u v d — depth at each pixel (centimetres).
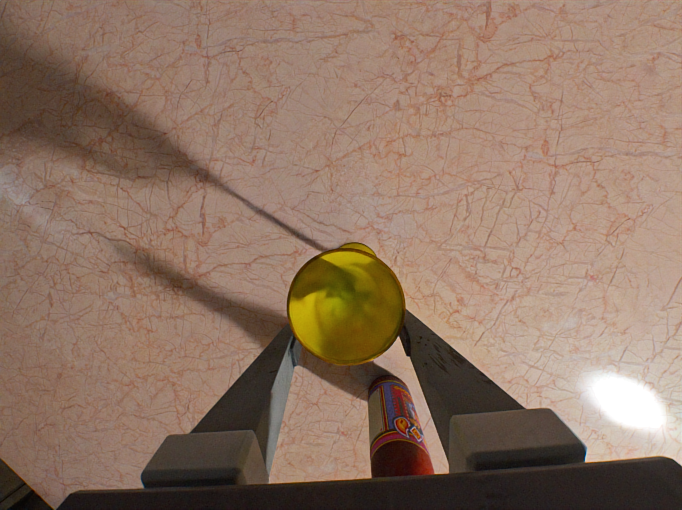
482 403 6.9
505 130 23.1
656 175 22.0
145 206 27.7
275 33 24.5
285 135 25.3
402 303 10.8
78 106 27.5
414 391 26.3
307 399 27.7
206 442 6.5
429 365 8.6
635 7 21.0
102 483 32.0
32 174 29.0
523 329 24.5
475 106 23.2
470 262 24.5
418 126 23.9
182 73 25.9
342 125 24.6
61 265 29.7
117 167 27.7
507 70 22.6
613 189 22.5
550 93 22.4
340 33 23.9
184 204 27.2
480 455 5.4
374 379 26.6
